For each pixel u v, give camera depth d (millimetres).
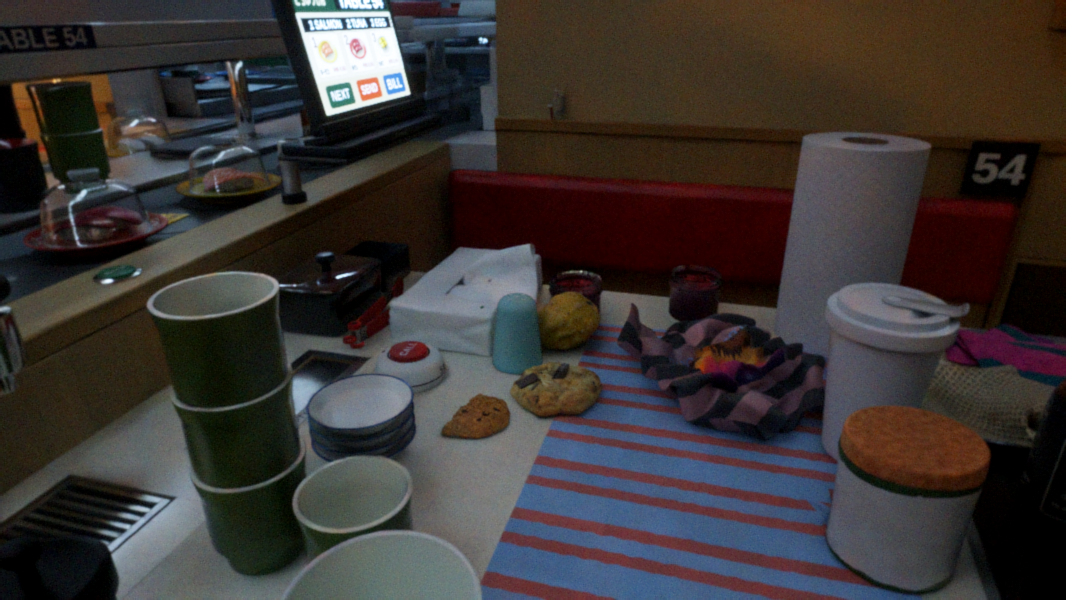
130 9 1024
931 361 514
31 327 569
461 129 1507
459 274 852
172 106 1702
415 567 370
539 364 734
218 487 429
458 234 1360
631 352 721
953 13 1053
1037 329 1491
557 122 1264
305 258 921
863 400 537
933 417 471
